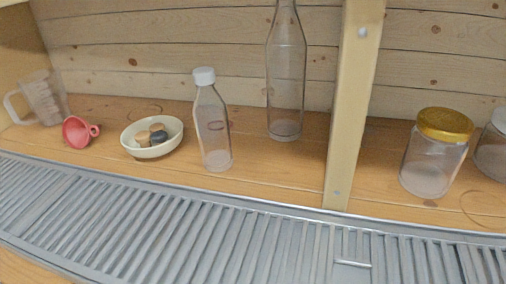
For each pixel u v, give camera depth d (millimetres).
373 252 284
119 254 314
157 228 327
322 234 323
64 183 402
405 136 479
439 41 427
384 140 474
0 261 307
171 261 305
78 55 656
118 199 389
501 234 276
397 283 266
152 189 382
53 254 298
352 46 221
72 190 390
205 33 536
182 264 301
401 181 390
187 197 366
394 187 382
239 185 405
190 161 459
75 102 686
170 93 645
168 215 344
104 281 271
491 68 423
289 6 466
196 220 351
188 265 300
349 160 285
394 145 460
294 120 546
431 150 443
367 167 420
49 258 294
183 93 635
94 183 399
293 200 375
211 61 568
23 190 412
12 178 421
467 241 280
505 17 373
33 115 645
